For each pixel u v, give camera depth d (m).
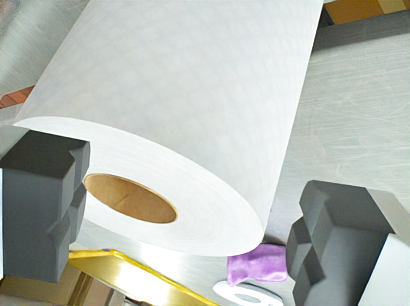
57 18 0.484
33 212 0.061
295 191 0.655
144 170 0.179
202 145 0.165
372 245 0.064
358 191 0.074
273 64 0.200
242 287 1.126
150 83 0.167
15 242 0.063
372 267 0.065
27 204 0.061
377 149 0.513
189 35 0.181
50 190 0.060
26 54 0.562
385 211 0.069
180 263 1.163
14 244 0.063
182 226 0.220
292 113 0.220
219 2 0.193
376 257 0.065
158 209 0.230
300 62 0.225
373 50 0.393
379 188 0.581
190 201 0.191
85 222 1.112
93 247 0.948
